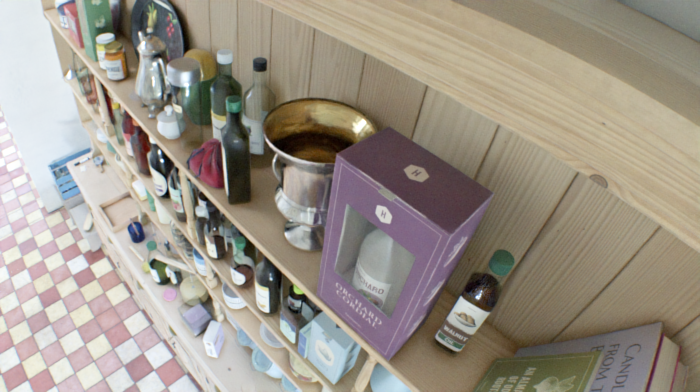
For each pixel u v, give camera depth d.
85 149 3.085
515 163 0.599
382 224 0.544
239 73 1.030
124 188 2.262
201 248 1.302
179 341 2.009
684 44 0.326
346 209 0.590
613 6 0.373
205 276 1.603
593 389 0.496
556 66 0.210
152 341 2.540
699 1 0.352
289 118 0.769
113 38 1.255
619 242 0.526
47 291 2.629
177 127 1.046
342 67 0.766
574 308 0.626
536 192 0.594
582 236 0.566
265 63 0.865
